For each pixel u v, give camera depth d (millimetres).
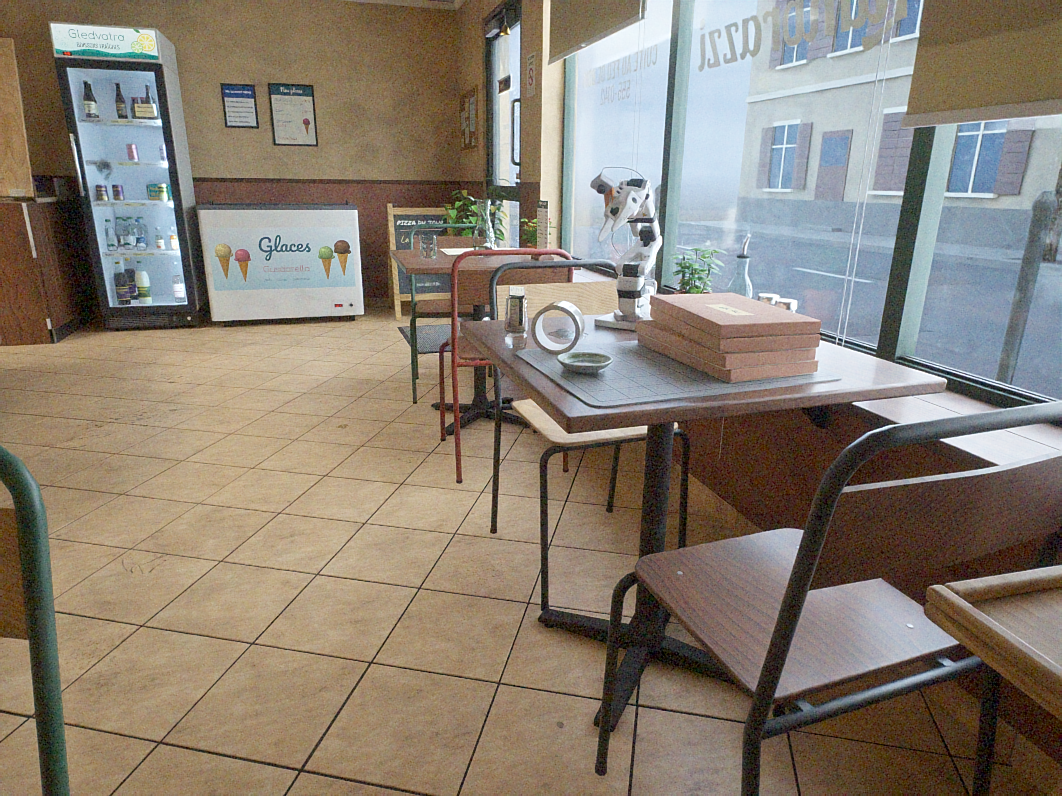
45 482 2428
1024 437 1220
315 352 4292
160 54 4349
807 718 821
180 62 4925
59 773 630
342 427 2995
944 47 1336
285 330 4900
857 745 1335
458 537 2092
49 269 4394
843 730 1371
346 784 1234
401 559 1967
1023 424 698
